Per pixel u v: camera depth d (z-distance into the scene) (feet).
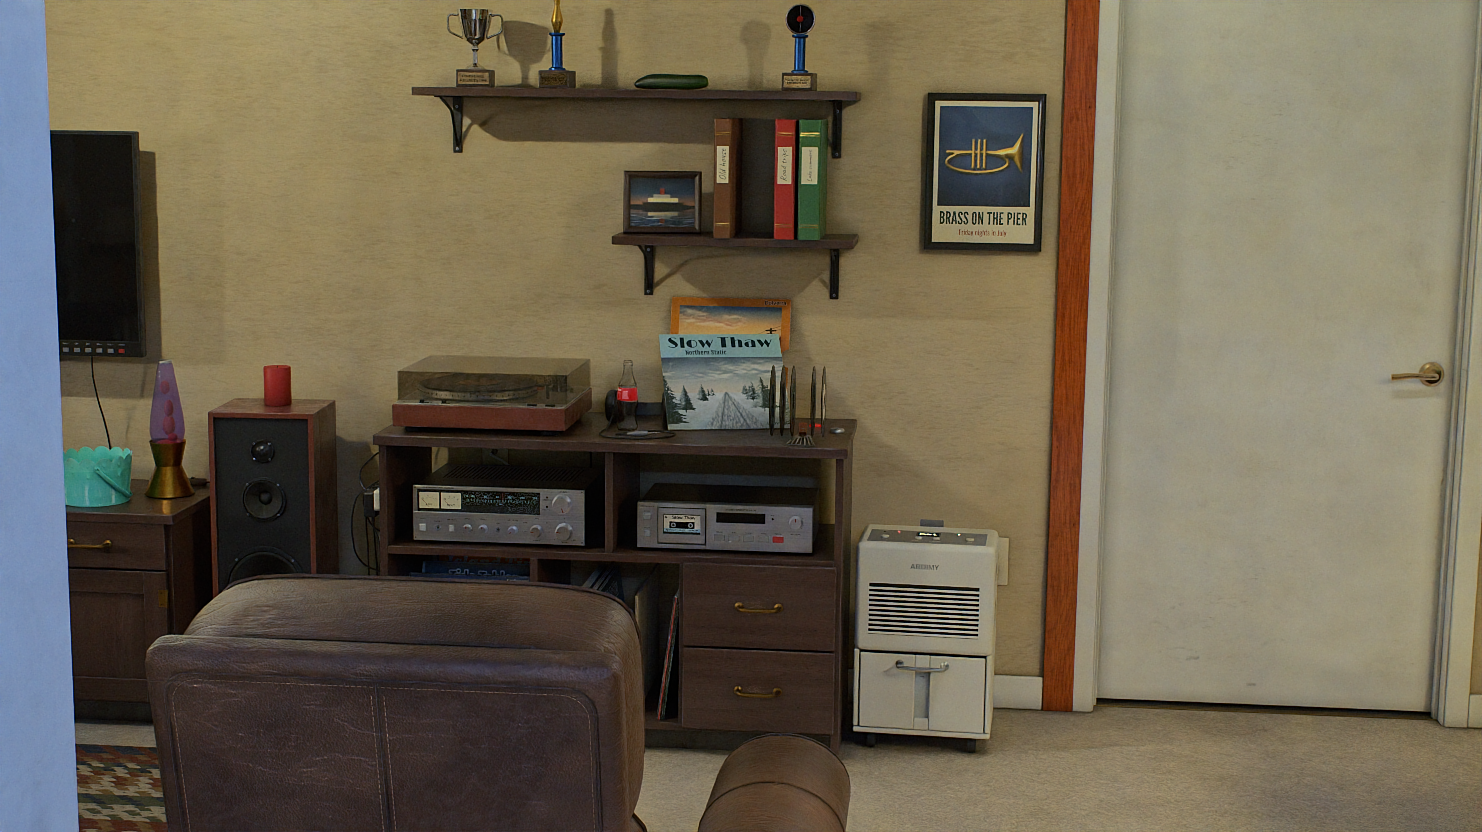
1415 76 16.914
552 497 16.379
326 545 17.432
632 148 17.436
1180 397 17.532
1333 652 17.733
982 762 16.360
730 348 17.267
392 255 17.807
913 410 17.527
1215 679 17.881
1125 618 17.883
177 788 7.370
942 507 17.631
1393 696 17.736
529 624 7.317
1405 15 16.848
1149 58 17.121
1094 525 17.467
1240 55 17.039
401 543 16.567
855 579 17.813
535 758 7.167
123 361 18.221
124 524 16.687
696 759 16.354
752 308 17.495
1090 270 17.136
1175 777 16.052
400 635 7.271
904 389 17.507
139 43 17.755
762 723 16.299
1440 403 17.305
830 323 17.487
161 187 17.935
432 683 7.091
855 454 17.641
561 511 16.314
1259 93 17.070
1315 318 17.307
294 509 17.049
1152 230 17.339
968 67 17.029
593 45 17.335
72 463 16.814
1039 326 17.300
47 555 2.396
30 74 2.317
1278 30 16.975
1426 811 15.347
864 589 16.415
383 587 7.587
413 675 7.097
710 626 16.221
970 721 16.450
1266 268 17.286
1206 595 17.774
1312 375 17.384
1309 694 17.813
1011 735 17.062
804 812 9.301
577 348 17.759
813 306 17.480
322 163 17.746
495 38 17.416
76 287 17.720
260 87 17.701
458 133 17.561
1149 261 17.382
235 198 17.879
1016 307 17.296
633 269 17.598
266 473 17.010
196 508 17.149
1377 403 17.362
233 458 17.000
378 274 17.847
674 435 16.377
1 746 2.292
